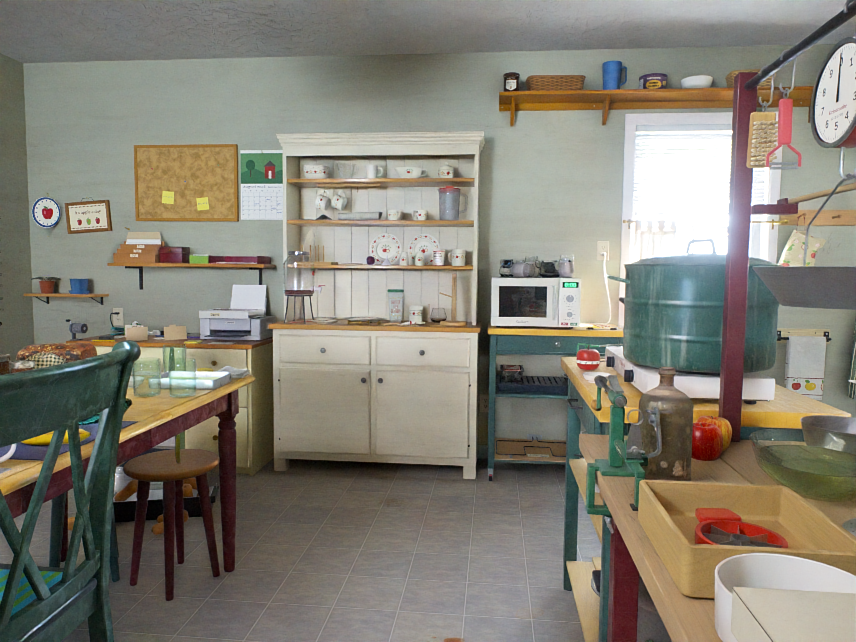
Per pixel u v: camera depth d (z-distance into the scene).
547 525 2.909
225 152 3.952
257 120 3.935
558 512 3.068
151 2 3.112
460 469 3.720
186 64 3.952
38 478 1.194
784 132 1.141
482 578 2.400
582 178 3.768
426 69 3.809
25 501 1.338
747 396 1.461
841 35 3.449
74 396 1.239
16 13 3.264
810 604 0.484
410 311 3.794
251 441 3.552
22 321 4.091
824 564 0.663
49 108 4.064
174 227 4.043
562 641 1.995
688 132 3.721
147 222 4.058
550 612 2.165
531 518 2.990
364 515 3.006
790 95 3.526
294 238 3.847
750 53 3.622
